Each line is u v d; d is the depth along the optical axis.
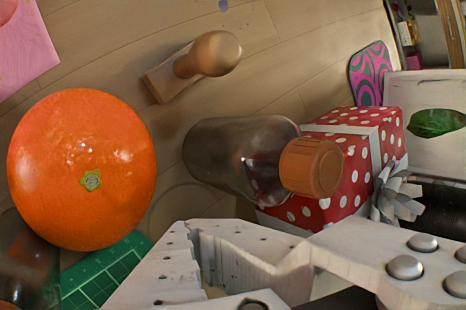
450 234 0.291
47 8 0.122
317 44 0.256
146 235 0.177
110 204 0.096
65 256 0.145
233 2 0.196
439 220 0.308
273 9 0.220
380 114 0.211
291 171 0.108
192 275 0.053
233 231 0.079
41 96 0.130
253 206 0.228
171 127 0.181
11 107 0.119
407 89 0.299
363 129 0.190
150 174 0.116
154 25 0.165
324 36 0.262
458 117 0.235
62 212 0.084
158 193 0.180
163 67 0.158
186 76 0.161
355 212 0.179
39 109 0.089
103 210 0.093
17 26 0.113
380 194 0.183
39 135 0.082
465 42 1.045
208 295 0.211
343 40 0.282
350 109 0.252
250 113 0.216
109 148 0.095
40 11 0.120
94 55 0.146
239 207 0.220
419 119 0.281
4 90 0.115
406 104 0.299
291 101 0.241
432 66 1.590
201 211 0.200
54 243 0.094
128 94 0.162
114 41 0.151
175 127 0.182
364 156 0.177
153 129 0.174
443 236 0.303
